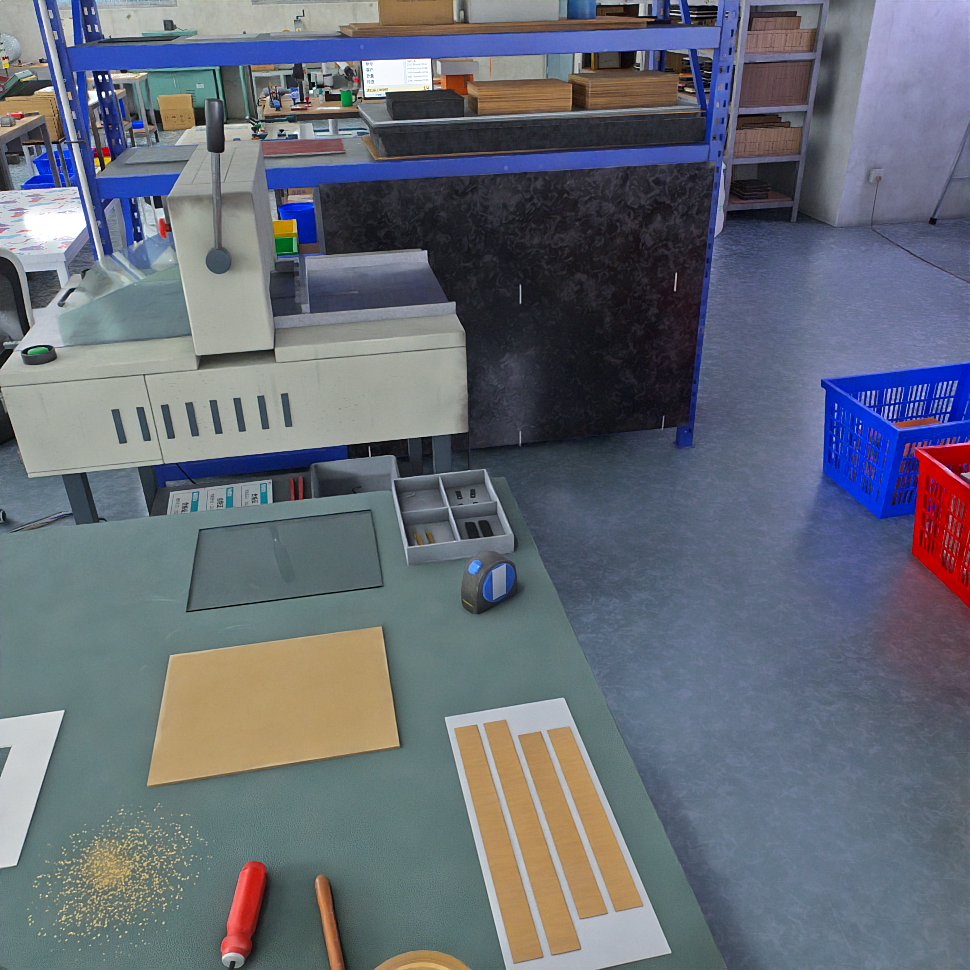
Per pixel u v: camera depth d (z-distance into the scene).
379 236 2.768
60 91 2.408
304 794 0.869
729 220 6.631
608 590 2.592
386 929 0.742
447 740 0.928
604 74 2.886
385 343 1.889
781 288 5.123
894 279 5.230
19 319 2.429
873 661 2.296
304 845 0.817
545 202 2.816
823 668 2.277
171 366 1.824
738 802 1.909
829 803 1.902
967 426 2.740
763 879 1.744
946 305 4.792
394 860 0.801
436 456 2.067
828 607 2.498
